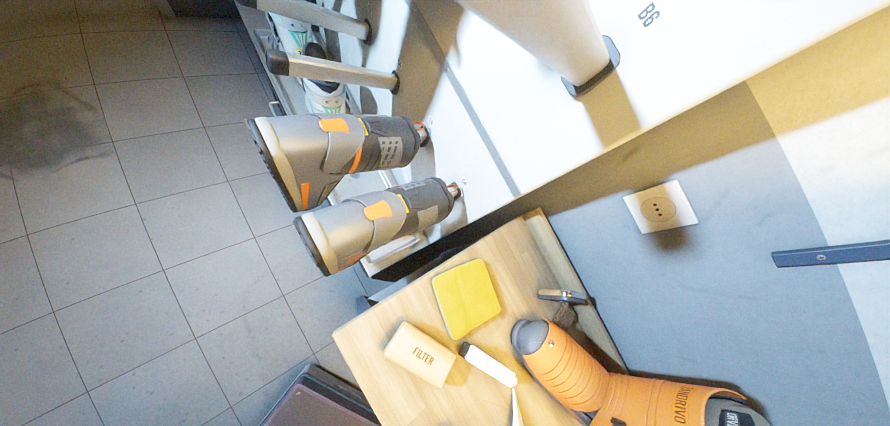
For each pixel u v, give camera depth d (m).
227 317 0.784
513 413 0.403
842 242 0.232
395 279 1.134
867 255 0.214
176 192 0.803
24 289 0.542
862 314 0.236
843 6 0.121
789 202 0.254
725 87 0.180
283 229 0.953
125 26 0.835
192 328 0.729
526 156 0.369
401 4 0.450
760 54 0.157
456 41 0.381
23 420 0.468
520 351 0.445
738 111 0.259
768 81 0.232
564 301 0.489
